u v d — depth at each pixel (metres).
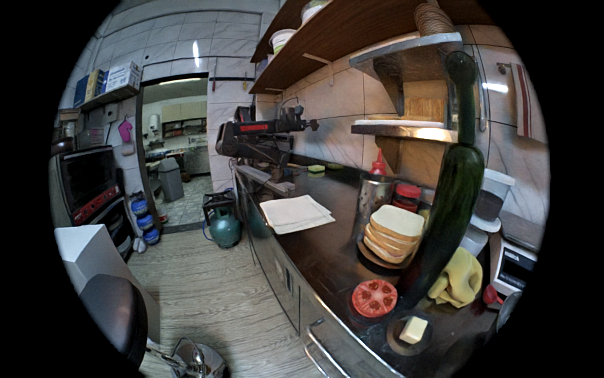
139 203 0.967
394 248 0.211
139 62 0.678
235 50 1.266
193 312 0.585
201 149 4.061
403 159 0.547
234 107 1.490
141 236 1.105
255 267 1.142
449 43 0.126
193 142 4.180
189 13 0.736
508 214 0.116
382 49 0.290
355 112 0.737
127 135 0.852
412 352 0.055
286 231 0.349
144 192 1.131
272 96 1.605
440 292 0.118
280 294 0.584
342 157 0.887
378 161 0.425
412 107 0.368
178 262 1.000
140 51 0.616
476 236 0.159
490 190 0.217
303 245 0.302
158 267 0.846
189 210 2.031
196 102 3.639
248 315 0.684
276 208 0.453
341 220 0.398
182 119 3.552
